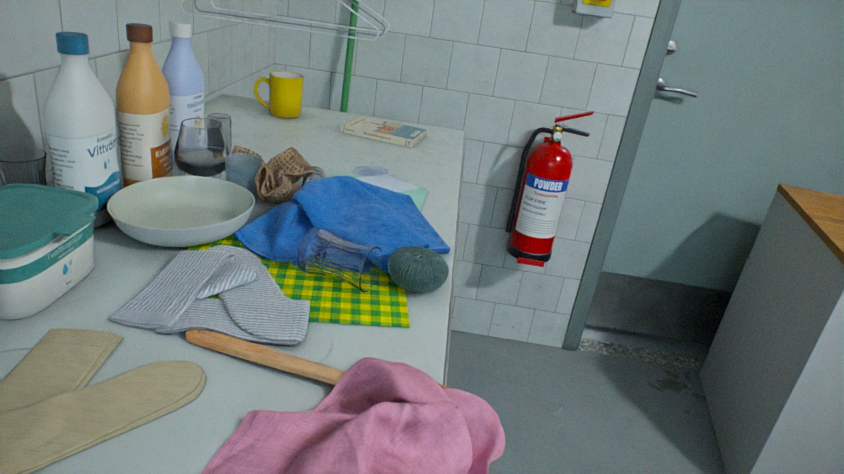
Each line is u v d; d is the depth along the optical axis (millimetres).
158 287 675
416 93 1939
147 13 1127
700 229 2231
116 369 555
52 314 616
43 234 593
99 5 977
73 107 720
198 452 480
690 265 2295
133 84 844
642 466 1778
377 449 478
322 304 697
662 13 1765
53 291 629
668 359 2319
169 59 989
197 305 653
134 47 846
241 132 1264
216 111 1384
